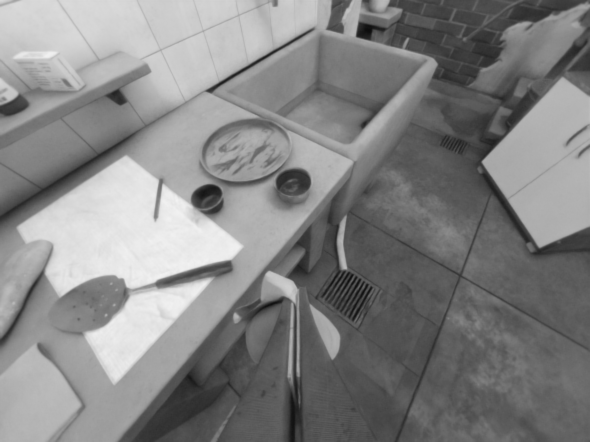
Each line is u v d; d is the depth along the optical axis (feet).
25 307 1.257
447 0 5.659
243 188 1.675
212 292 1.274
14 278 1.209
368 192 4.661
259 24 2.531
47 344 1.152
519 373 2.953
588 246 3.558
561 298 3.433
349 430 0.169
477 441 2.617
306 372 0.221
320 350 0.244
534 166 3.669
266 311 0.550
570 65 3.072
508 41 5.483
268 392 0.207
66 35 1.424
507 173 4.160
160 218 1.550
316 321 0.493
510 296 3.480
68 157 1.764
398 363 3.072
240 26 2.362
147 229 1.506
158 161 1.861
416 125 5.768
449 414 2.761
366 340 3.235
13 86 1.355
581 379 2.884
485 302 3.448
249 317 0.875
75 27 1.438
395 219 4.295
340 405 0.187
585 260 3.738
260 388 0.211
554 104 3.315
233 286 1.289
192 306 1.237
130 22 1.645
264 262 1.360
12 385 1.025
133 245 1.444
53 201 1.671
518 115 4.831
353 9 3.918
